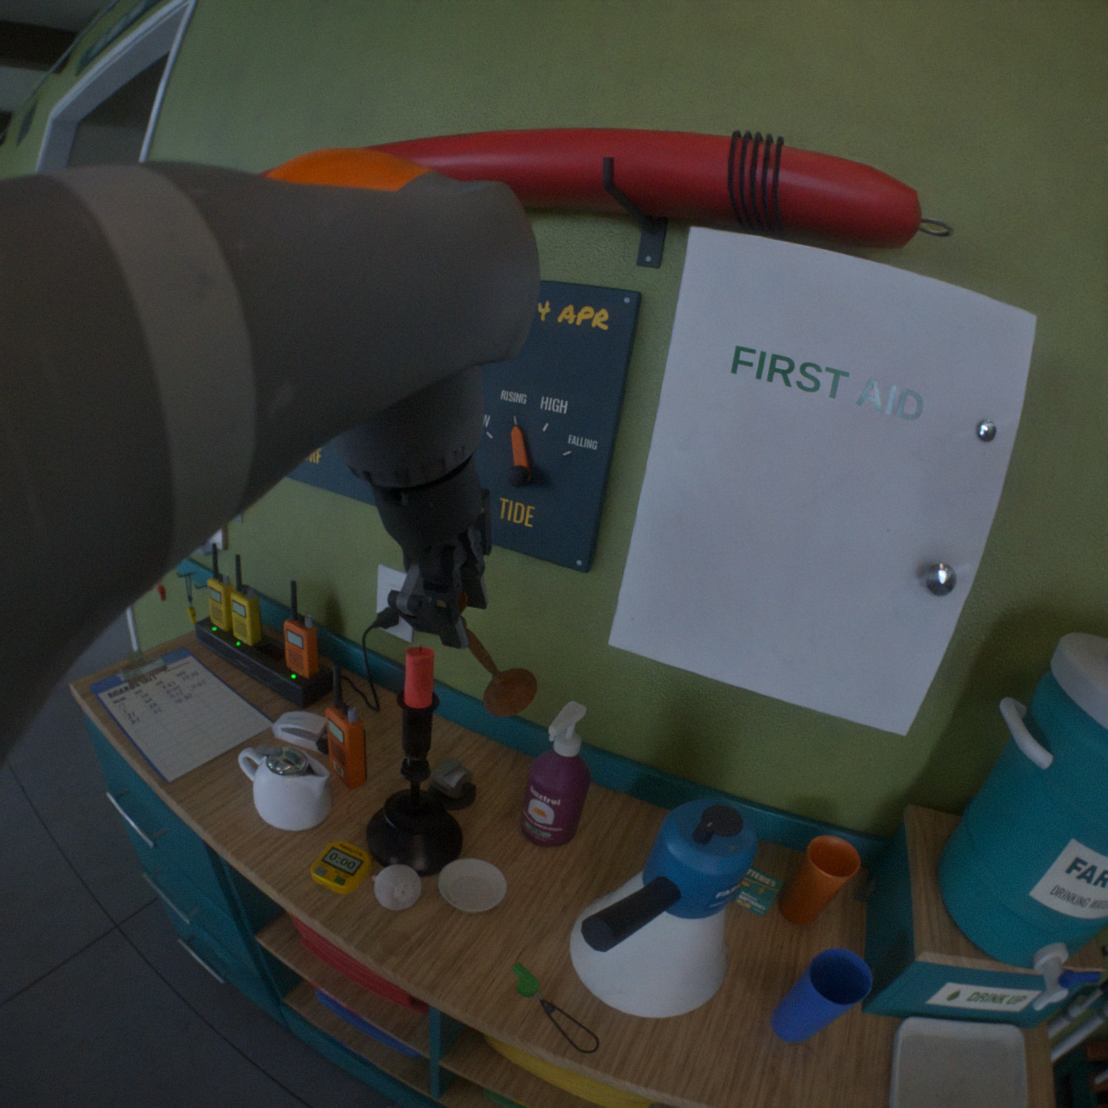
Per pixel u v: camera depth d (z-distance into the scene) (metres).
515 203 0.251
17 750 1.359
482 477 0.807
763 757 0.752
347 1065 0.763
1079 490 0.497
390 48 0.708
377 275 0.167
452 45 0.669
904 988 0.426
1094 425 0.470
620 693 0.821
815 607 0.534
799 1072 0.386
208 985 0.945
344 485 0.921
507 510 0.803
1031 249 0.455
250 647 0.940
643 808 0.813
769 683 0.571
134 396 0.093
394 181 0.230
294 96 0.808
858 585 0.511
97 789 1.394
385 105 0.741
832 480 0.500
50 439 0.070
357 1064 0.725
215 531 0.155
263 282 0.130
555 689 0.865
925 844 0.567
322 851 0.604
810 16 0.471
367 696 0.964
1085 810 0.325
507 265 0.230
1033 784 0.394
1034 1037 0.341
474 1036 0.637
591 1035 0.442
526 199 0.605
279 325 0.138
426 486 0.354
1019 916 0.357
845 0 0.441
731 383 0.518
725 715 0.762
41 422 0.068
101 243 0.082
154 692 0.803
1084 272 0.428
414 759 0.615
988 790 0.474
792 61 0.506
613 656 0.811
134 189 0.095
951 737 0.630
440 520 0.369
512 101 0.664
